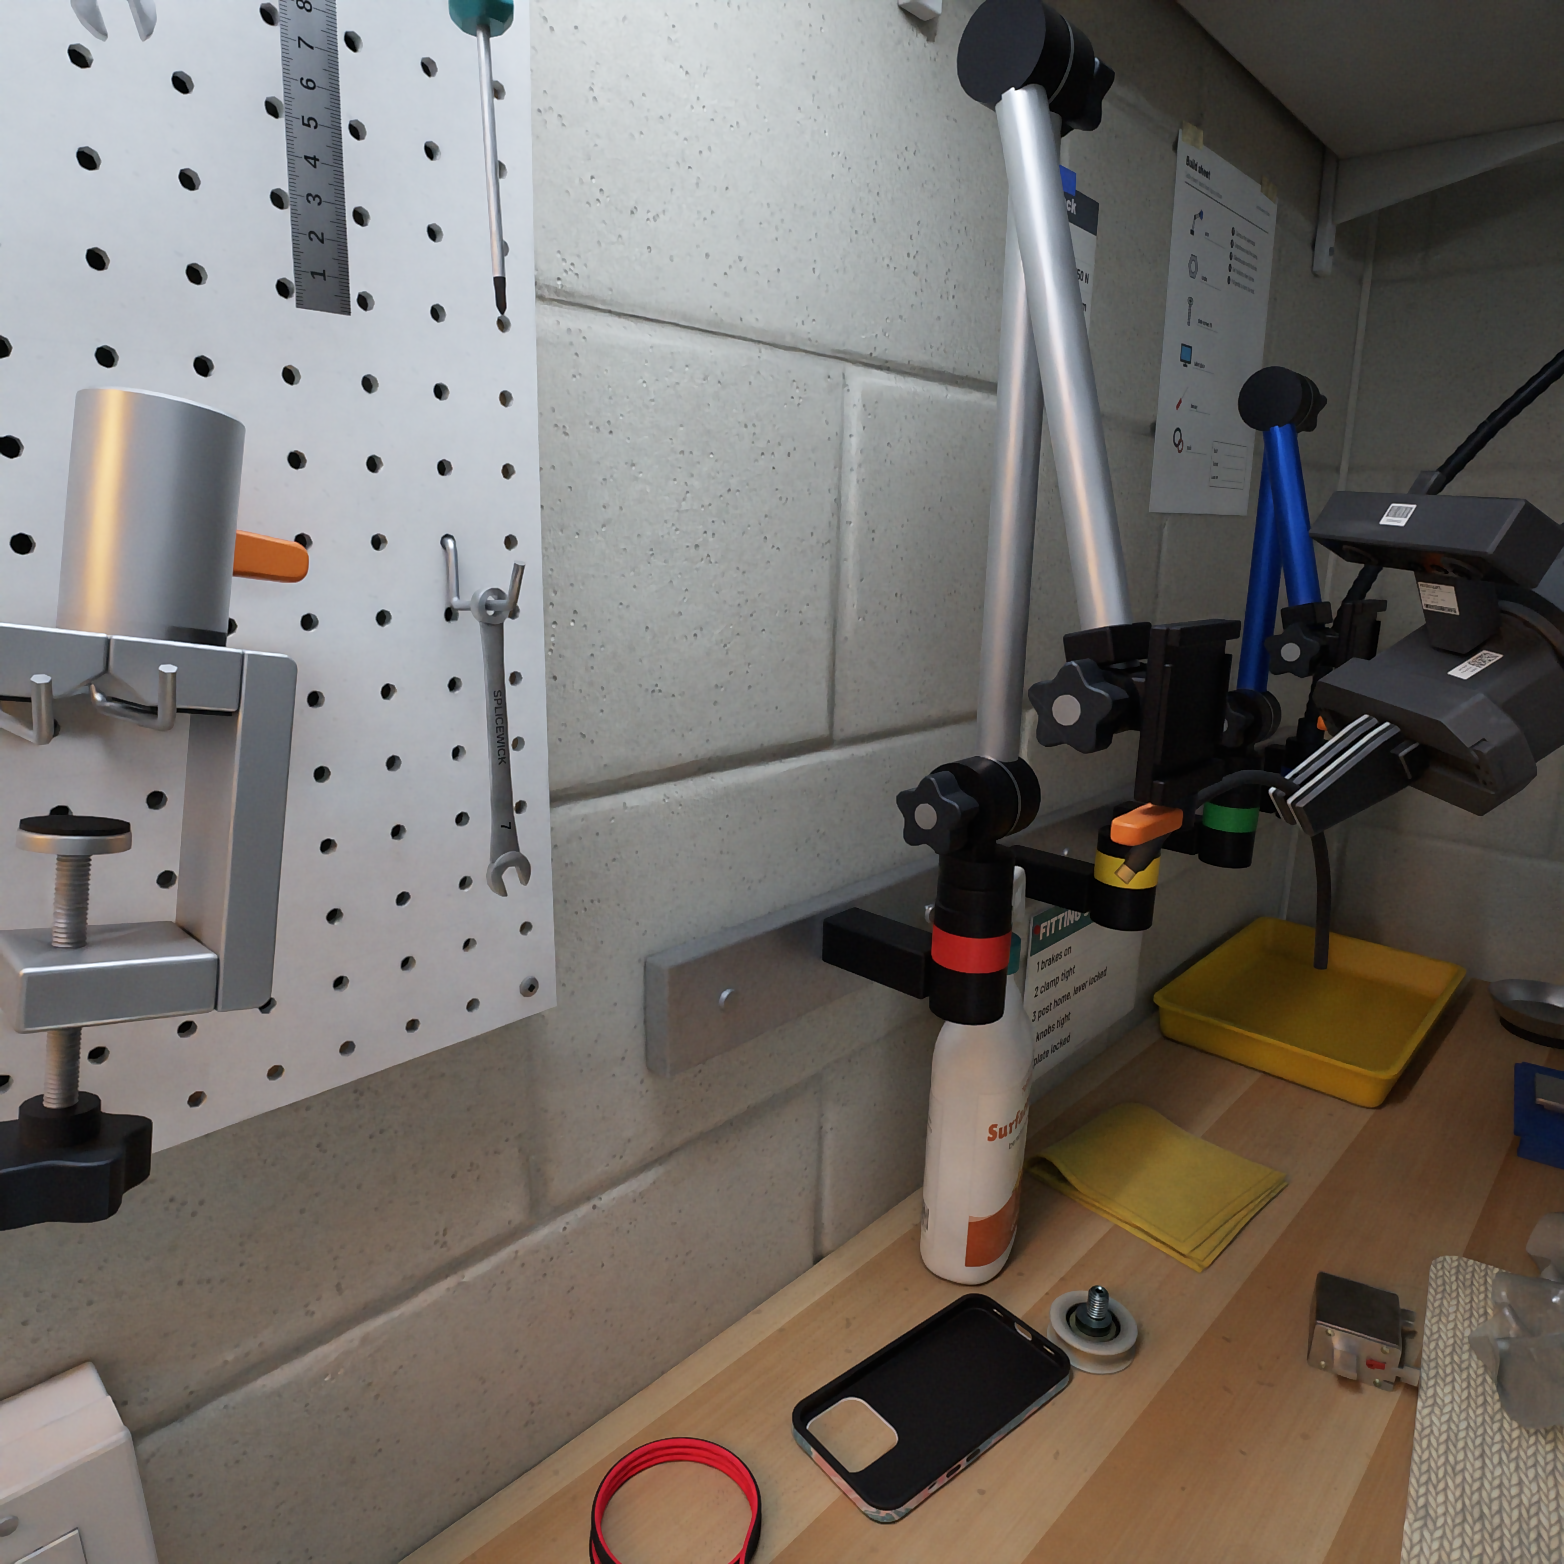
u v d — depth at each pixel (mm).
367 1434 424
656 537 453
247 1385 383
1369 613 650
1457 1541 455
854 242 511
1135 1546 461
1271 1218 695
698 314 448
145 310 278
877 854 618
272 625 318
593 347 413
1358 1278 637
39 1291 322
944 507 605
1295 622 674
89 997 236
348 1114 393
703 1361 567
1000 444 455
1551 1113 790
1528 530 396
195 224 282
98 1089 304
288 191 275
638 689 461
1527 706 441
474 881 389
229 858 256
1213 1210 692
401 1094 409
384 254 322
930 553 602
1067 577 726
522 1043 450
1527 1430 515
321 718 335
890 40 503
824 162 486
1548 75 747
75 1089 251
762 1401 541
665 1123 525
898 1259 653
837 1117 636
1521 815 1073
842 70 484
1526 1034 950
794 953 547
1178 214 754
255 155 290
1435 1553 450
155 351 281
